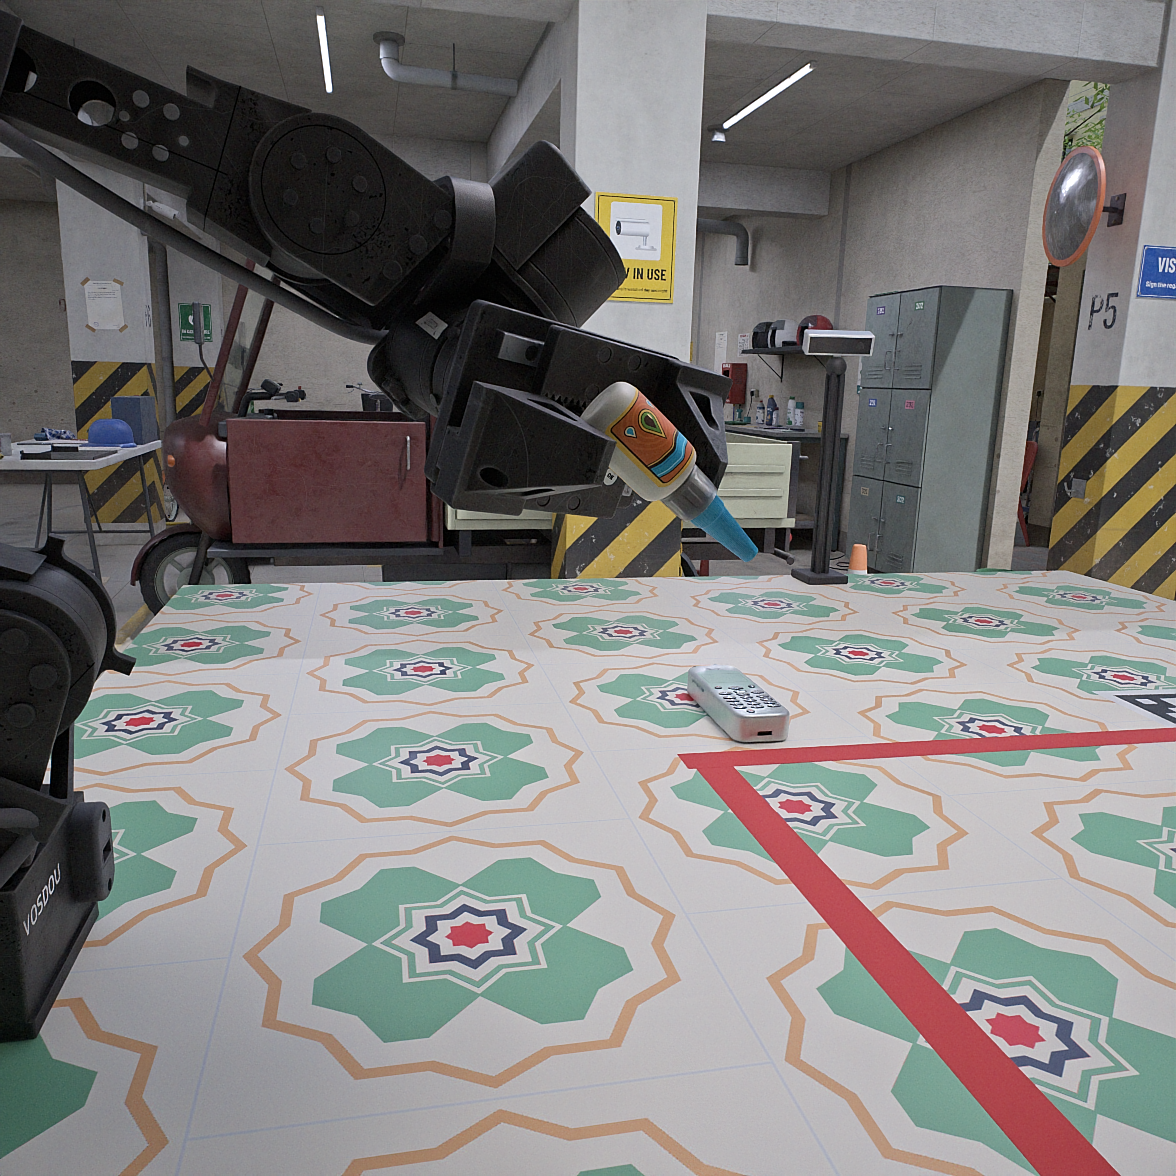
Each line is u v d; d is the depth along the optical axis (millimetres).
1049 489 7334
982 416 5133
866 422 5666
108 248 6008
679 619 1111
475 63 4779
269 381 4111
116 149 363
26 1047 383
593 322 3396
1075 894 522
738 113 5483
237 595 1169
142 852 540
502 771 665
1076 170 3780
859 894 516
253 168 367
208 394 3675
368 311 462
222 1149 335
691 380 383
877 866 547
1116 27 3609
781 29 3396
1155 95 3701
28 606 370
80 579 434
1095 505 4049
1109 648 1035
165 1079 367
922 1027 409
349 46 4583
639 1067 381
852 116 5522
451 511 3809
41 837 372
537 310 425
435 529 3891
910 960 457
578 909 494
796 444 4069
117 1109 352
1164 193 3777
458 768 668
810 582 1324
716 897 509
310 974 434
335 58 4762
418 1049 388
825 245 7046
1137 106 3788
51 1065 373
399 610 1116
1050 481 7321
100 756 672
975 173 5310
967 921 493
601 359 363
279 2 4064
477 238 403
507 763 679
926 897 515
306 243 379
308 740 712
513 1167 331
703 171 6734
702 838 575
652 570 3644
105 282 6043
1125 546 4090
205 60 4848
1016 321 5005
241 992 420
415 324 425
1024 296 4983
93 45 4670
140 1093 360
